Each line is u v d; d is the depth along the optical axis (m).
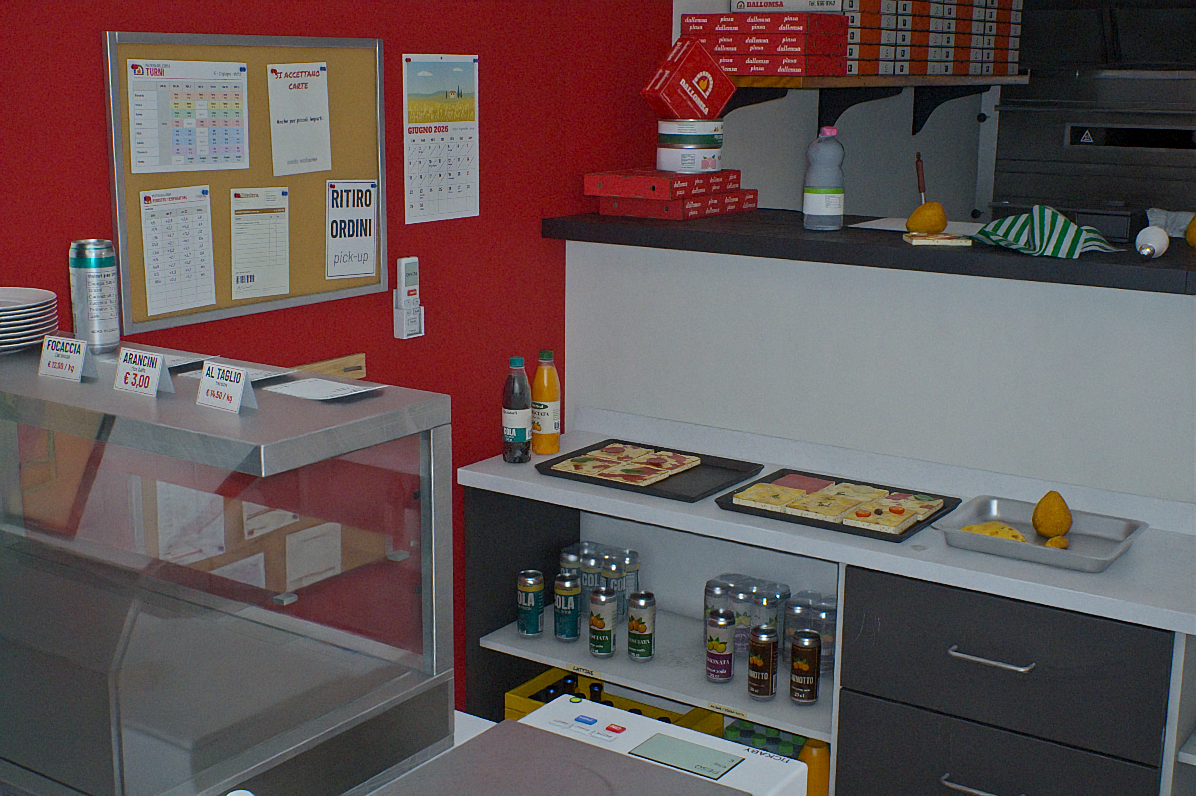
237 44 2.674
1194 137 6.246
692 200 3.509
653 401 3.538
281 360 2.883
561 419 3.681
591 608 3.277
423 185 3.152
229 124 2.688
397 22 3.028
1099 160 5.386
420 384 3.229
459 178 3.245
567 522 3.636
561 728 1.754
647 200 3.530
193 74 2.608
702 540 3.492
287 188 2.823
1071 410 2.985
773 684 3.072
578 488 3.140
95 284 1.985
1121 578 2.619
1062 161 5.485
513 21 3.332
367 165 2.994
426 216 3.172
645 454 3.358
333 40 2.866
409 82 3.076
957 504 2.994
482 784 1.590
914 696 2.761
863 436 3.249
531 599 3.374
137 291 2.570
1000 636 2.647
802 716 3.011
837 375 3.259
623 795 1.569
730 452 3.405
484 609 3.404
